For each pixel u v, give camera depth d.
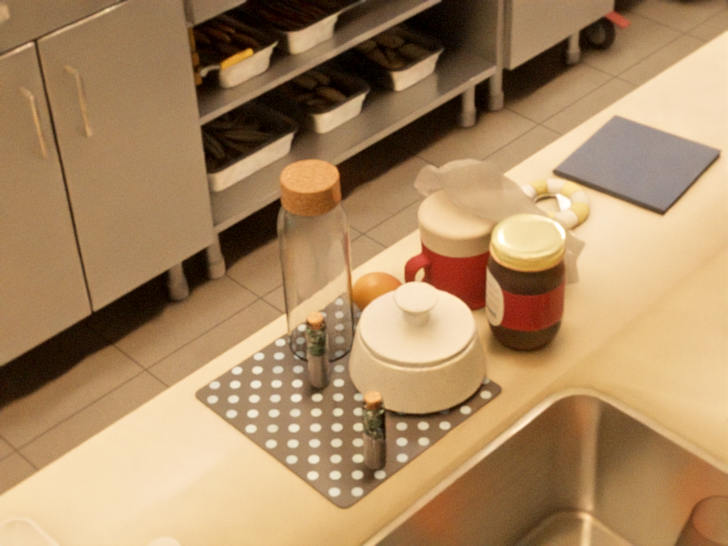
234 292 2.872
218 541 1.237
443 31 3.307
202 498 1.278
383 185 3.154
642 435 1.365
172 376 2.677
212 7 2.474
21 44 2.226
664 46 3.599
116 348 2.747
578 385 1.394
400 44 3.220
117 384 2.665
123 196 2.520
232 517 1.259
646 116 1.760
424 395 1.333
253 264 2.943
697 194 1.623
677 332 1.434
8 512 1.274
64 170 2.395
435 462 1.303
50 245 2.445
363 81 3.064
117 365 2.708
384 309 1.373
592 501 1.478
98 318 2.822
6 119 2.257
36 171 2.349
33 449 2.536
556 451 1.434
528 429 1.369
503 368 1.401
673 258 1.531
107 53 2.348
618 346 1.421
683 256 1.533
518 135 3.296
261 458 1.315
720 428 1.324
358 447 1.319
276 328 1.463
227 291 2.875
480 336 1.441
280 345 1.439
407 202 3.099
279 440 1.331
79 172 2.419
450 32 3.290
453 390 1.340
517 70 3.532
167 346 2.746
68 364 2.716
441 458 1.307
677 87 1.812
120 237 2.559
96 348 2.750
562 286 1.375
